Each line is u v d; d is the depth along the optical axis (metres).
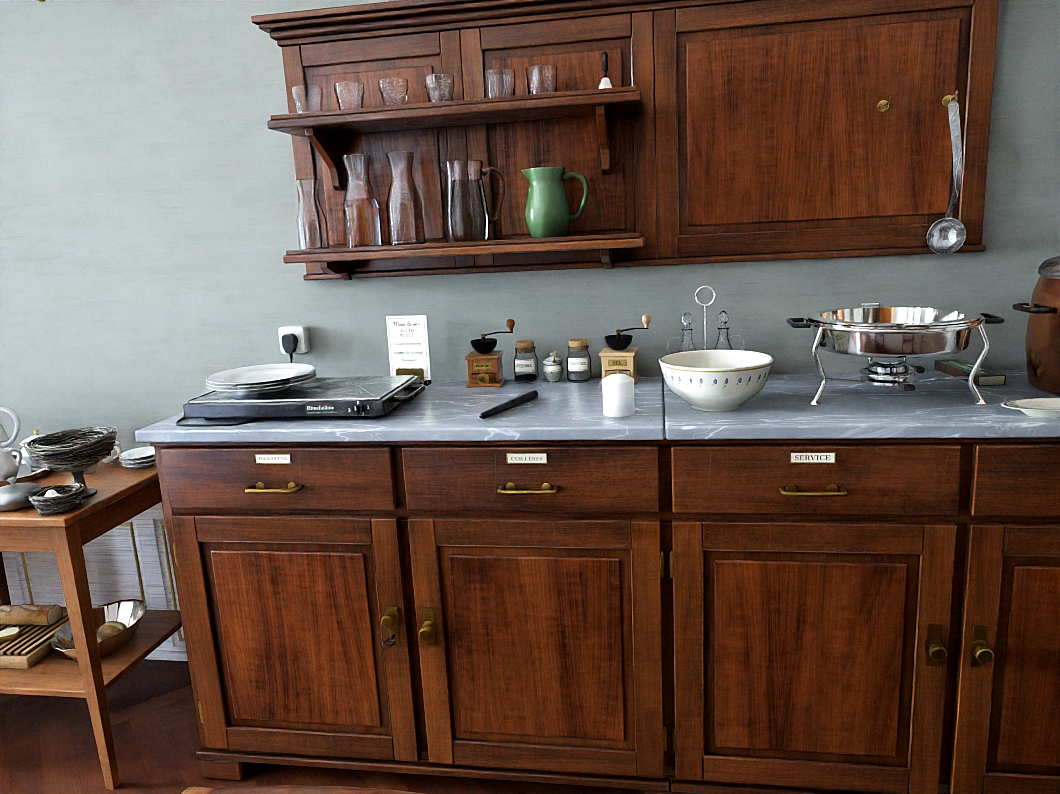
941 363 1.956
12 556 2.587
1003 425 1.461
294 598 1.802
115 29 2.154
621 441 1.609
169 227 2.256
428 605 1.747
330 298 2.225
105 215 2.280
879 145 1.899
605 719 1.741
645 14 1.916
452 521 1.693
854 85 1.879
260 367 2.019
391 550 1.732
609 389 1.654
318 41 2.050
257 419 1.800
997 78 1.839
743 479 1.570
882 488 1.529
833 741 1.665
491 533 1.684
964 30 1.822
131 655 2.068
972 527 1.517
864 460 1.523
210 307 2.290
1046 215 1.886
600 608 1.684
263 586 1.809
